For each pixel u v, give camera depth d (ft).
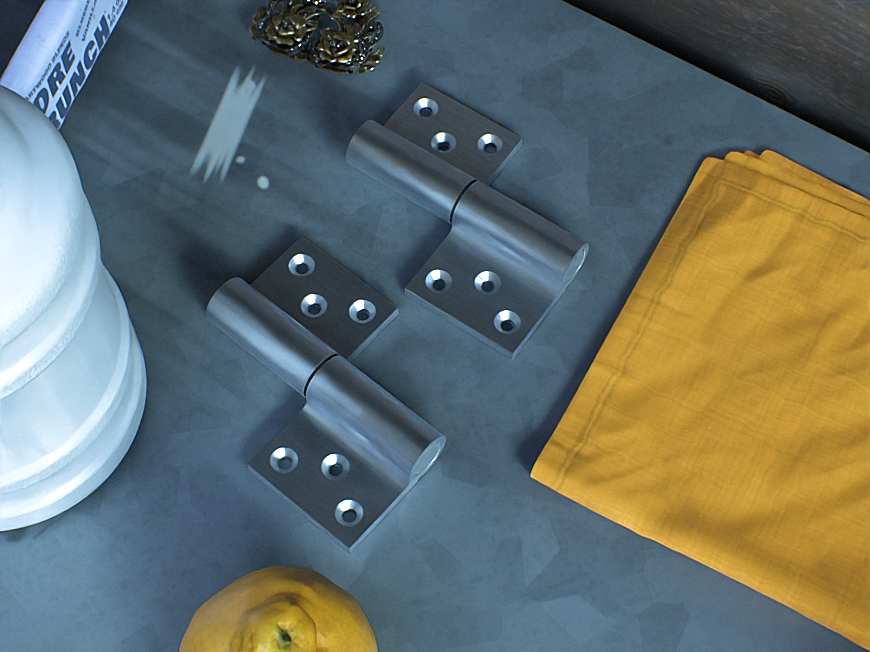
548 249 2.154
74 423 1.908
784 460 2.066
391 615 1.984
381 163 2.231
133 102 2.367
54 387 1.819
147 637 1.971
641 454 2.071
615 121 2.347
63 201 1.701
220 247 2.244
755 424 2.091
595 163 2.311
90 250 1.800
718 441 2.079
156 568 2.014
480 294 2.182
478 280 2.197
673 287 2.192
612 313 2.190
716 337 2.153
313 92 2.374
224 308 2.114
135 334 2.101
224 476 2.075
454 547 2.027
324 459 2.065
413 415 2.042
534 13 2.446
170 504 2.056
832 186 2.278
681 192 2.286
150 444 2.098
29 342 1.719
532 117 2.351
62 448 1.915
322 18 2.442
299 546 2.028
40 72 2.185
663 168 2.306
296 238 2.251
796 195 2.263
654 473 2.057
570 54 2.407
